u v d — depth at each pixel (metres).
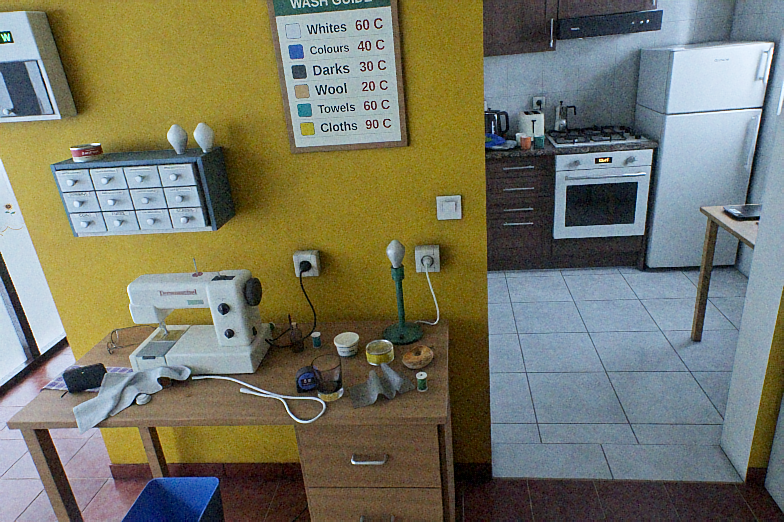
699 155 3.503
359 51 1.619
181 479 2.013
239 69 1.685
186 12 1.636
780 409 1.953
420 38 1.603
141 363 1.698
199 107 1.742
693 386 2.655
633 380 2.732
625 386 2.693
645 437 2.362
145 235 1.936
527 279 3.904
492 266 4.048
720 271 3.779
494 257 4.019
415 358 1.623
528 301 3.593
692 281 3.673
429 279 1.762
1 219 3.037
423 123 1.696
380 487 1.559
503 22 3.584
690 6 3.742
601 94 4.003
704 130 3.443
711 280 3.665
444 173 1.751
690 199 3.615
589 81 3.976
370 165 1.763
